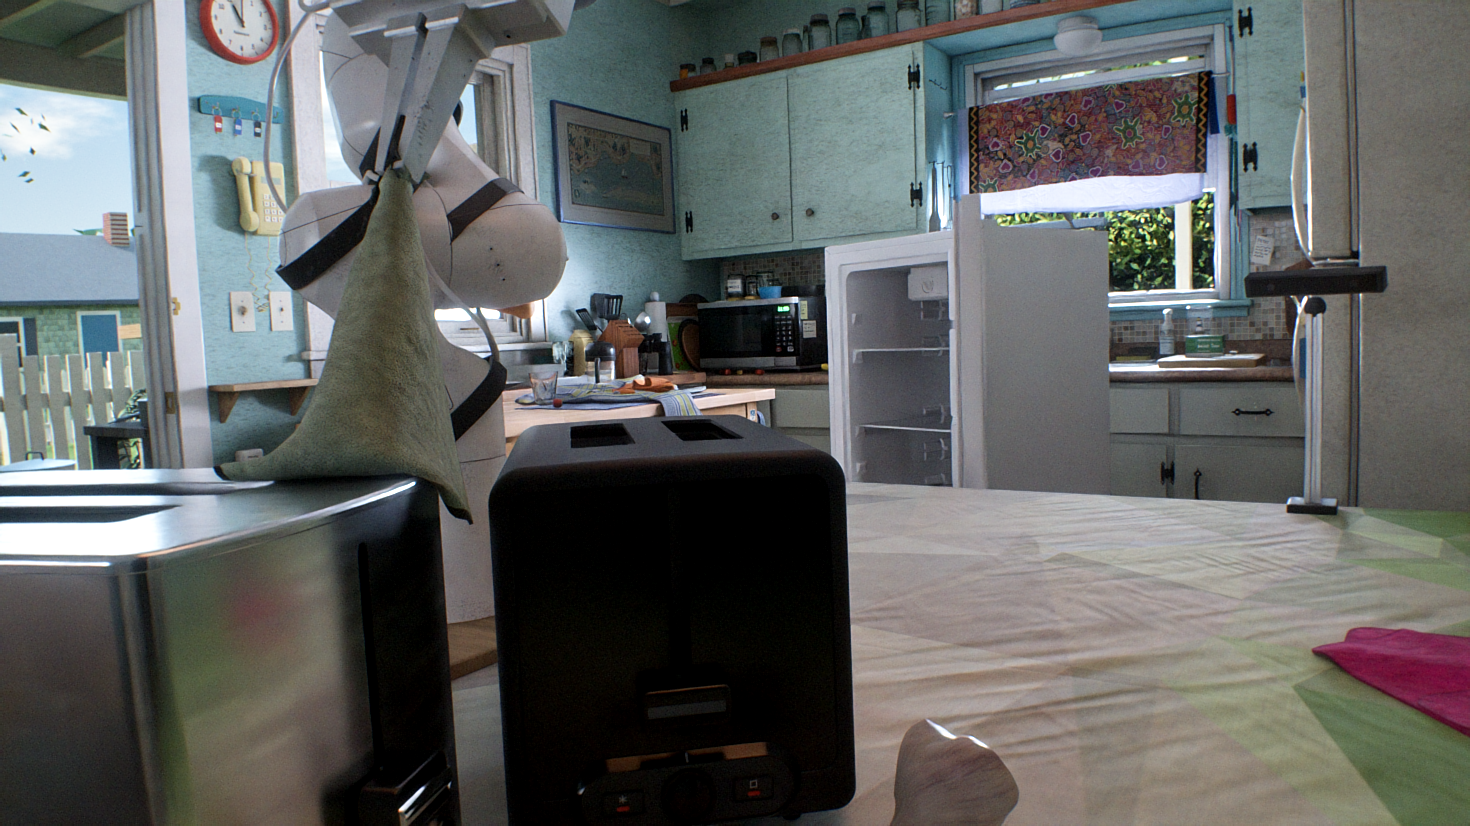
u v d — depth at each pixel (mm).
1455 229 1439
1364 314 1520
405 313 442
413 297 451
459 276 890
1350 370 1546
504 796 575
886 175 3965
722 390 3258
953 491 1557
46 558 267
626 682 494
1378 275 1192
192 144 2689
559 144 3865
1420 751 566
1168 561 1059
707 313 4380
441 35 488
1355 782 535
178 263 2654
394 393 419
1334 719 622
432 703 412
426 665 407
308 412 403
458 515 417
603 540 486
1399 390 1504
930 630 853
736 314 4287
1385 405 1517
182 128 2647
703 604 497
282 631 311
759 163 4275
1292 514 1271
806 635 508
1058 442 2301
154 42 2581
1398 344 1498
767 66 4190
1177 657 760
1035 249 2211
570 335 3956
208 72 2717
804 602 506
